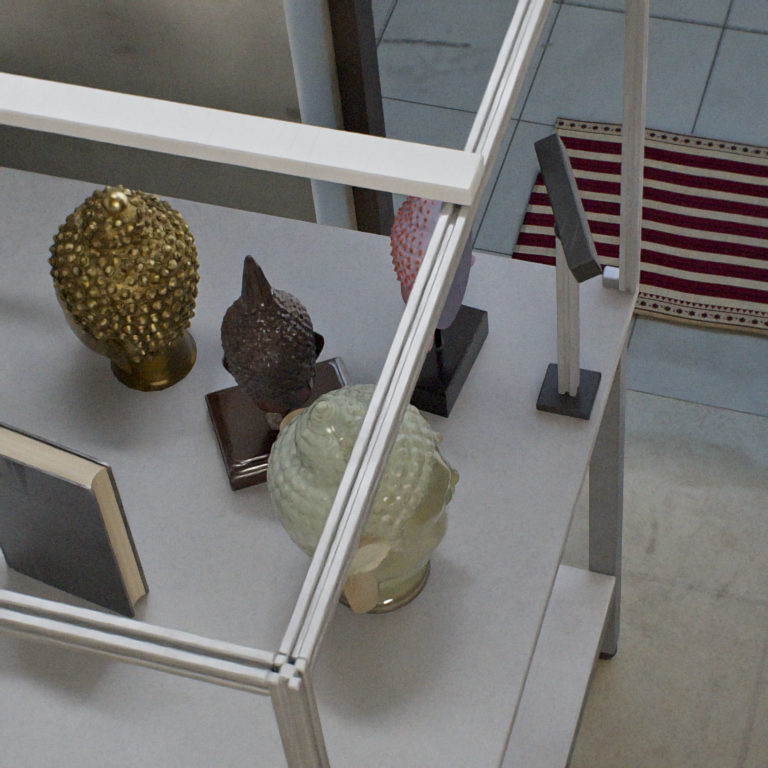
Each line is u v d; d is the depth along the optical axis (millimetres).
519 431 2259
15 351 2385
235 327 2106
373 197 3125
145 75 2848
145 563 2197
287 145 1446
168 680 2110
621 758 2886
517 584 2143
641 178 2227
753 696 2926
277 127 1457
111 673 2121
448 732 2049
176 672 1238
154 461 2276
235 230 2468
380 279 2404
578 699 2686
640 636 2998
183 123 1467
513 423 2266
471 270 2401
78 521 2035
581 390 2270
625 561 3075
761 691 2930
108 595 2140
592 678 2751
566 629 2750
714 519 3106
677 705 2927
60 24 2820
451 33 3771
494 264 2403
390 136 3631
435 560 2169
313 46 2809
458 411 2282
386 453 1317
